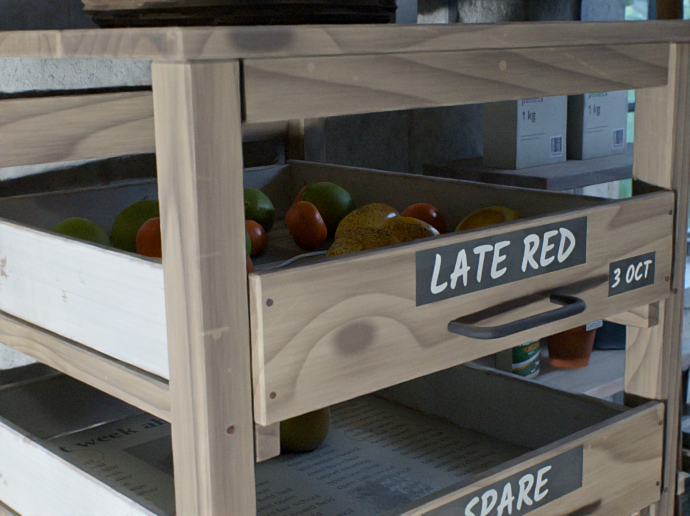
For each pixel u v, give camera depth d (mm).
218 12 793
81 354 862
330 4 828
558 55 847
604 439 950
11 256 943
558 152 1554
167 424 1216
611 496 972
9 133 1123
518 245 829
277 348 683
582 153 1578
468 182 1135
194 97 624
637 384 1031
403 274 750
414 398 1247
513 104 1475
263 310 671
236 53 627
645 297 961
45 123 1148
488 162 1522
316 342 705
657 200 950
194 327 654
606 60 890
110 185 1190
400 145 1552
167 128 642
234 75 640
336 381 722
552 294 866
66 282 871
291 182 1356
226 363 668
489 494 851
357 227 1104
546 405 1099
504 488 863
